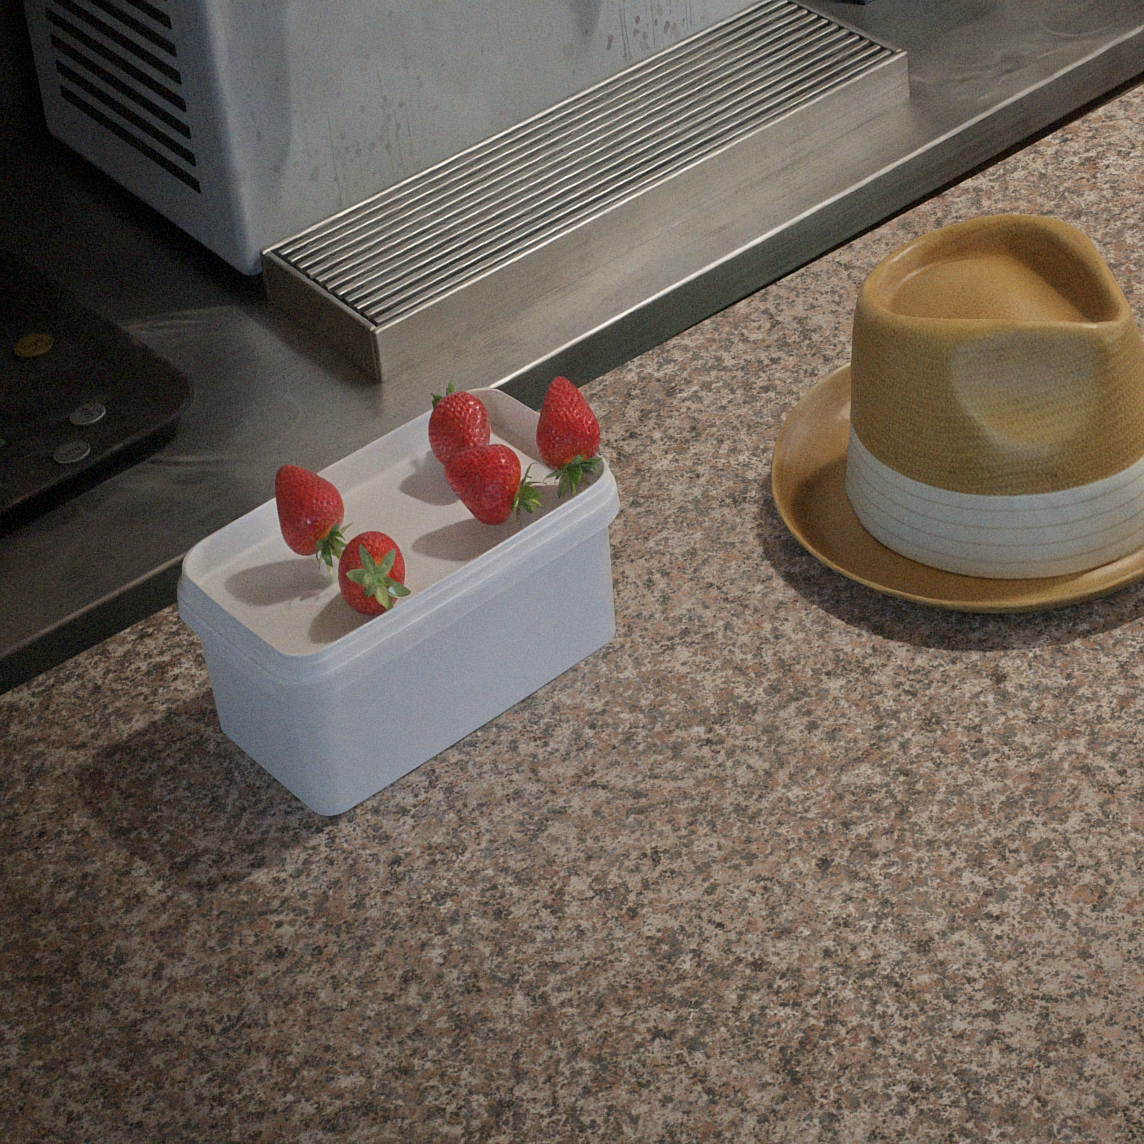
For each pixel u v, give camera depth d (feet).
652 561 6.209
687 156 7.387
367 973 5.344
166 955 5.442
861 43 7.752
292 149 7.260
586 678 5.929
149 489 6.711
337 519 5.802
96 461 6.702
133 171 7.605
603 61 7.758
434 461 6.103
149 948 5.462
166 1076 5.204
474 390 6.178
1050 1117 4.898
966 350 5.931
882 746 5.667
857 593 6.046
